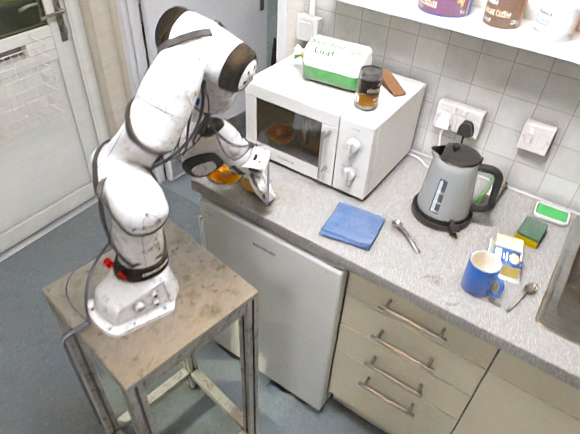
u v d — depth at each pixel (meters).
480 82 1.483
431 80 1.571
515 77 1.415
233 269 1.714
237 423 1.777
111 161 0.987
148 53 2.509
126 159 0.995
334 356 1.750
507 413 1.342
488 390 1.338
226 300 1.226
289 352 1.793
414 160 1.706
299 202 1.508
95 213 2.791
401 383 1.492
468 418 1.453
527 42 1.200
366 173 1.441
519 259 1.300
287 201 1.510
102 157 0.998
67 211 2.760
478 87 1.494
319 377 1.762
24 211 2.542
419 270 1.312
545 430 1.290
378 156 1.457
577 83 1.328
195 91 0.932
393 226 1.441
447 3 1.277
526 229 1.406
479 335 1.195
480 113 1.501
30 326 2.198
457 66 1.498
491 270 1.256
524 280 1.299
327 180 1.548
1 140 2.143
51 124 2.466
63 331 1.305
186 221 2.769
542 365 1.128
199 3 2.581
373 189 1.572
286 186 1.566
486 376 1.314
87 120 2.621
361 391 1.722
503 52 1.399
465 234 1.427
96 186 0.998
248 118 1.609
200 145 1.268
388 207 1.507
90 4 2.251
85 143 2.672
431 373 1.443
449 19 1.292
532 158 1.512
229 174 1.559
